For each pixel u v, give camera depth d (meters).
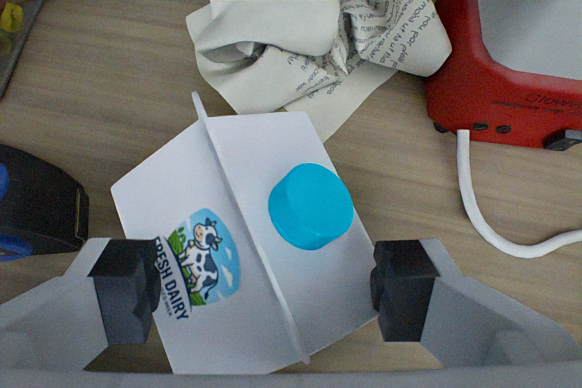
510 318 0.071
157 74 0.220
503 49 0.155
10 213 0.141
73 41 0.225
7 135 0.206
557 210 0.208
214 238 0.097
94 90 0.216
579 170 0.216
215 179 0.098
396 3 0.205
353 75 0.222
